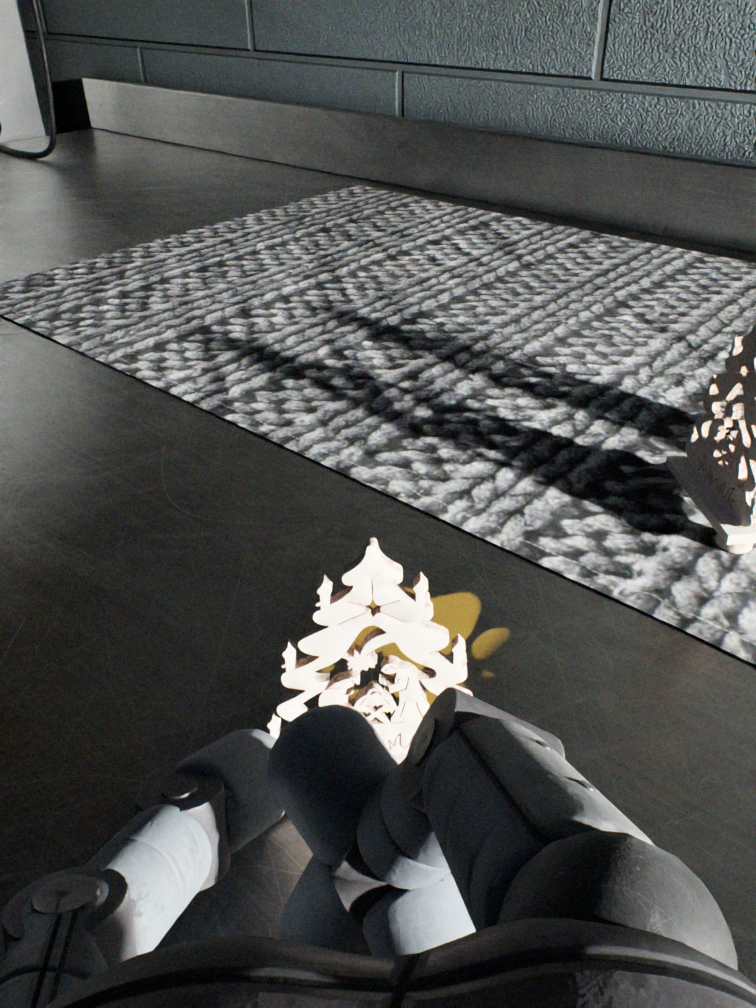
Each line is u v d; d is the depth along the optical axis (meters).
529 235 0.652
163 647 0.271
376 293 0.546
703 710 0.246
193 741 0.238
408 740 0.216
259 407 0.411
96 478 0.359
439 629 0.197
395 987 0.055
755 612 0.281
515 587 0.294
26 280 0.574
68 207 0.743
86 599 0.291
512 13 0.667
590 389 0.424
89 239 0.659
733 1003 0.054
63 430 0.395
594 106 0.656
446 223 0.683
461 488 0.347
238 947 0.058
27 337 0.492
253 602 0.289
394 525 0.327
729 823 0.214
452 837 0.090
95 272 0.587
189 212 0.724
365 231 0.666
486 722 0.109
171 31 0.930
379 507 0.338
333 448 0.376
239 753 0.164
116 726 0.243
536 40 0.663
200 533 0.324
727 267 0.582
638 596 0.288
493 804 0.085
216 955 0.057
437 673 0.203
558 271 0.579
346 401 0.415
